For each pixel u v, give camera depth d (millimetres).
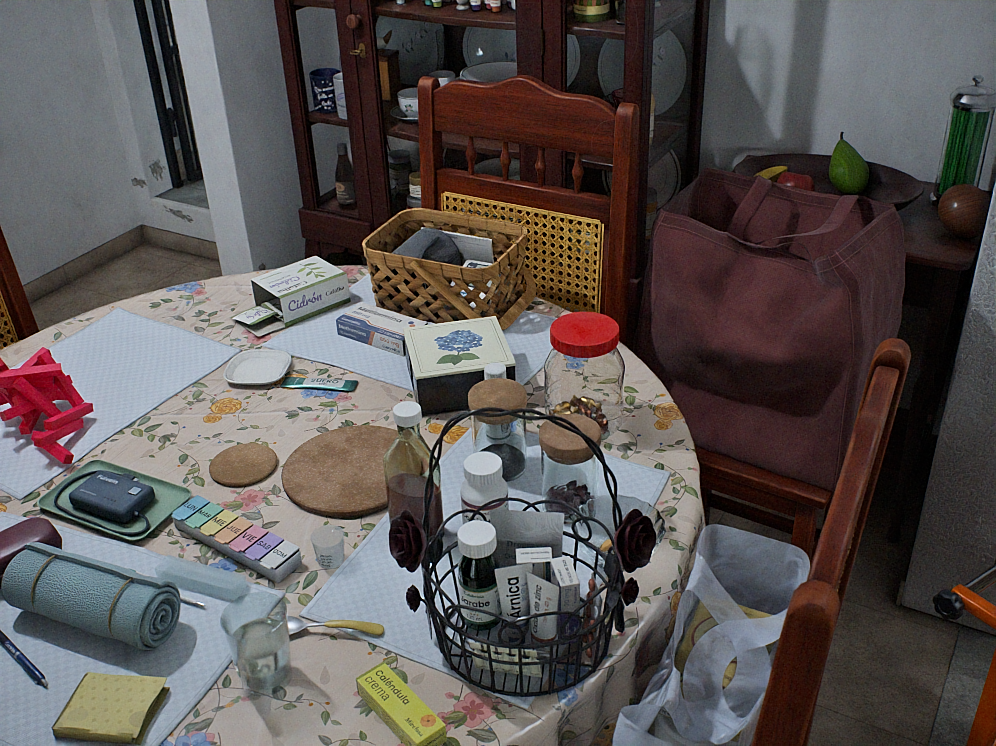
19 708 1137
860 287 1688
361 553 1322
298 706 1126
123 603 1170
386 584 1275
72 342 1799
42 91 3433
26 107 3396
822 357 1745
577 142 1806
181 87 3776
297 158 2719
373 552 1323
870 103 2336
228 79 2616
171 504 1418
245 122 2704
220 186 2768
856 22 2270
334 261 3024
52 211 3576
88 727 1094
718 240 1824
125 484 1421
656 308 1894
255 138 2750
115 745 1090
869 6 2242
